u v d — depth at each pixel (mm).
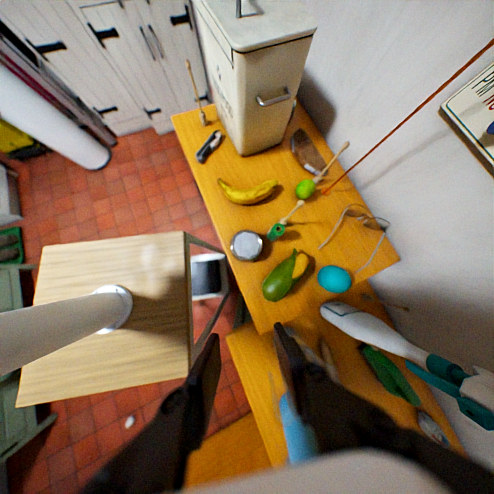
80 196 1196
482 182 169
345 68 252
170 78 1037
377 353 315
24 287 1030
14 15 690
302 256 234
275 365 343
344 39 236
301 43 175
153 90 1059
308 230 293
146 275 306
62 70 887
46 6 701
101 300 249
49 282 294
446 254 226
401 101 205
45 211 1155
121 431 884
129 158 1295
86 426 880
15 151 1160
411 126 205
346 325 273
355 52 230
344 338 362
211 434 901
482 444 287
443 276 240
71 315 200
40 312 177
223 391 952
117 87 1050
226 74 203
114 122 1229
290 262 227
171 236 327
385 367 292
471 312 225
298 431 250
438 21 154
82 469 837
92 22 726
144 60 911
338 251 287
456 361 273
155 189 1241
